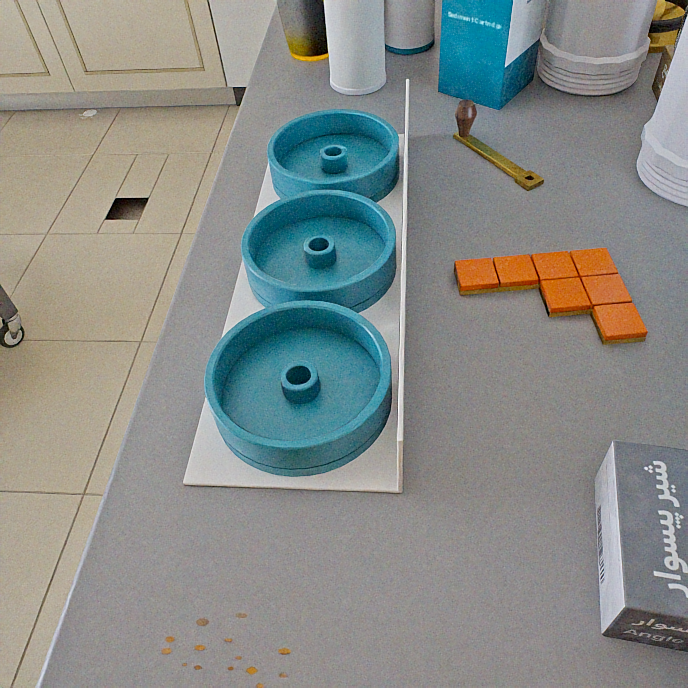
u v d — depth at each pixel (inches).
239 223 21.90
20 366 65.64
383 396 14.99
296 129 23.55
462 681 12.18
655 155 20.59
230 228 21.76
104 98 98.64
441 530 14.18
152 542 14.47
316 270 19.38
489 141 24.12
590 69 24.81
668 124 19.97
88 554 14.39
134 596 13.69
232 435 14.72
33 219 82.18
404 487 14.93
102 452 58.02
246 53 88.48
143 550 14.36
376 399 14.92
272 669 12.55
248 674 12.52
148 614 13.42
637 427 15.55
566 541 13.82
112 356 65.65
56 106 100.35
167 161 88.92
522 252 19.95
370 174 20.91
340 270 19.30
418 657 12.51
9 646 47.36
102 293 72.04
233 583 13.73
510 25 22.93
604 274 18.56
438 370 17.13
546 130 24.34
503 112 25.40
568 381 16.60
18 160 91.82
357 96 27.03
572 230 20.47
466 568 13.59
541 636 12.60
